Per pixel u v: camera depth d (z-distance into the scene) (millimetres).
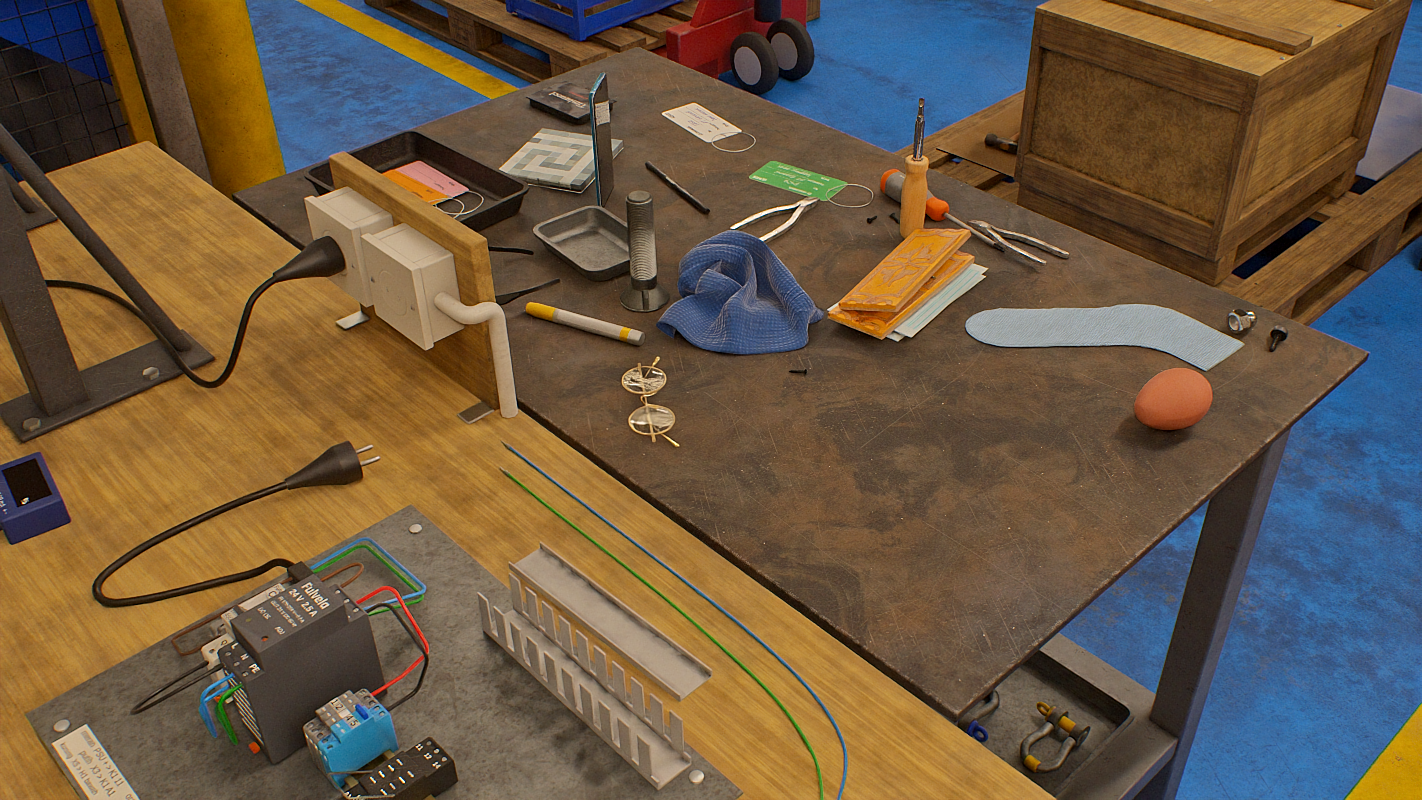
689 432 1307
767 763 914
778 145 1812
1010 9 4381
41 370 1208
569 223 1617
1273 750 1965
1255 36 2539
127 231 1525
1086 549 1165
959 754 917
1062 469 1253
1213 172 2607
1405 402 2639
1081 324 1444
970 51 4102
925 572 1145
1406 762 1317
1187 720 1715
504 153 1805
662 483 1245
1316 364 1383
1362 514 2377
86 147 3048
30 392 1247
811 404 1341
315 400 1258
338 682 898
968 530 1187
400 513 1094
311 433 1217
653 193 1706
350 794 841
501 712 925
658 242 1606
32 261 1159
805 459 1271
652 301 1481
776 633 1010
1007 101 3464
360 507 1134
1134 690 1804
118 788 878
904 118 3724
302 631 855
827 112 3763
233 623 858
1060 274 1533
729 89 1963
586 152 1778
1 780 912
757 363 1400
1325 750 1963
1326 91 2743
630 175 1747
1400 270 3038
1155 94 2627
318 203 1234
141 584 1063
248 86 2427
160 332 1296
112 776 886
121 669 962
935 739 928
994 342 1419
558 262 1572
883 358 1403
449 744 903
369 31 4307
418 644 895
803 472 1255
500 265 1568
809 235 1614
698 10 3755
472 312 1146
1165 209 2704
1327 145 2884
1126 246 2842
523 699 934
